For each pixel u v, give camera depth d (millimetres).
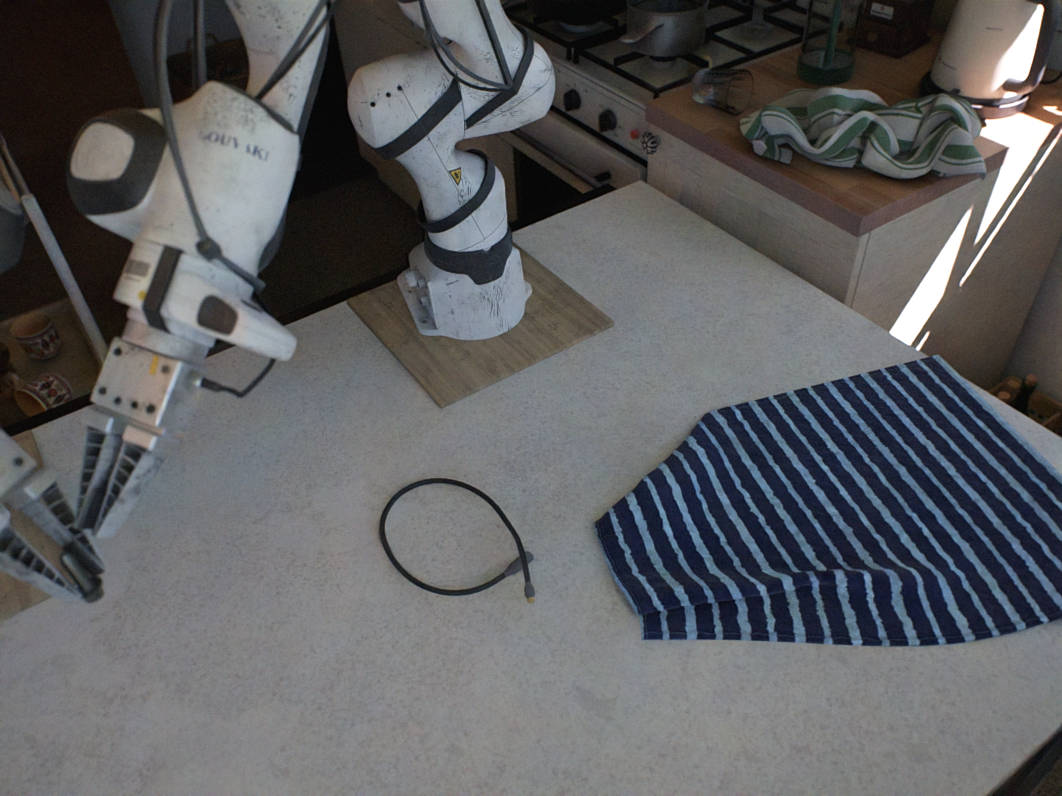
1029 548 964
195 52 671
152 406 625
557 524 1027
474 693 877
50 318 2083
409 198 2965
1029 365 1921
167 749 851
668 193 1673
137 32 3352
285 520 1052
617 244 1441
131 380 637
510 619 937
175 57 3435
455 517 1042
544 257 1424
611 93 1718
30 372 2069
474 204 1131
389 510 1051
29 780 836
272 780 824
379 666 904
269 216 649
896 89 1588
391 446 1132
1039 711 835
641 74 1771
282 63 663
